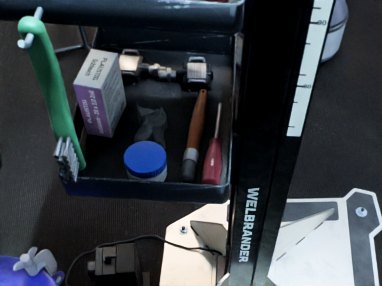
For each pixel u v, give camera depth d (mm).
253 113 762
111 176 790
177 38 921
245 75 737
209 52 944
